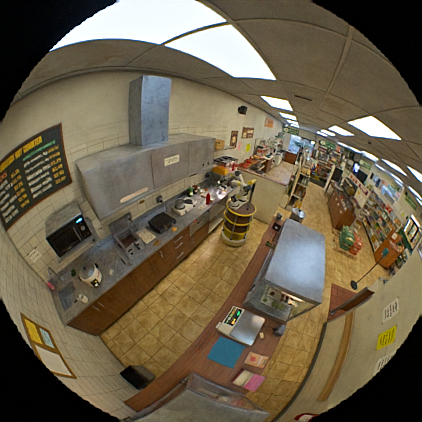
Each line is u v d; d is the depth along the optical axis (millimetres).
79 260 1249
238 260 2746
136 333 1358
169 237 1900
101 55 333
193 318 1750
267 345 864
